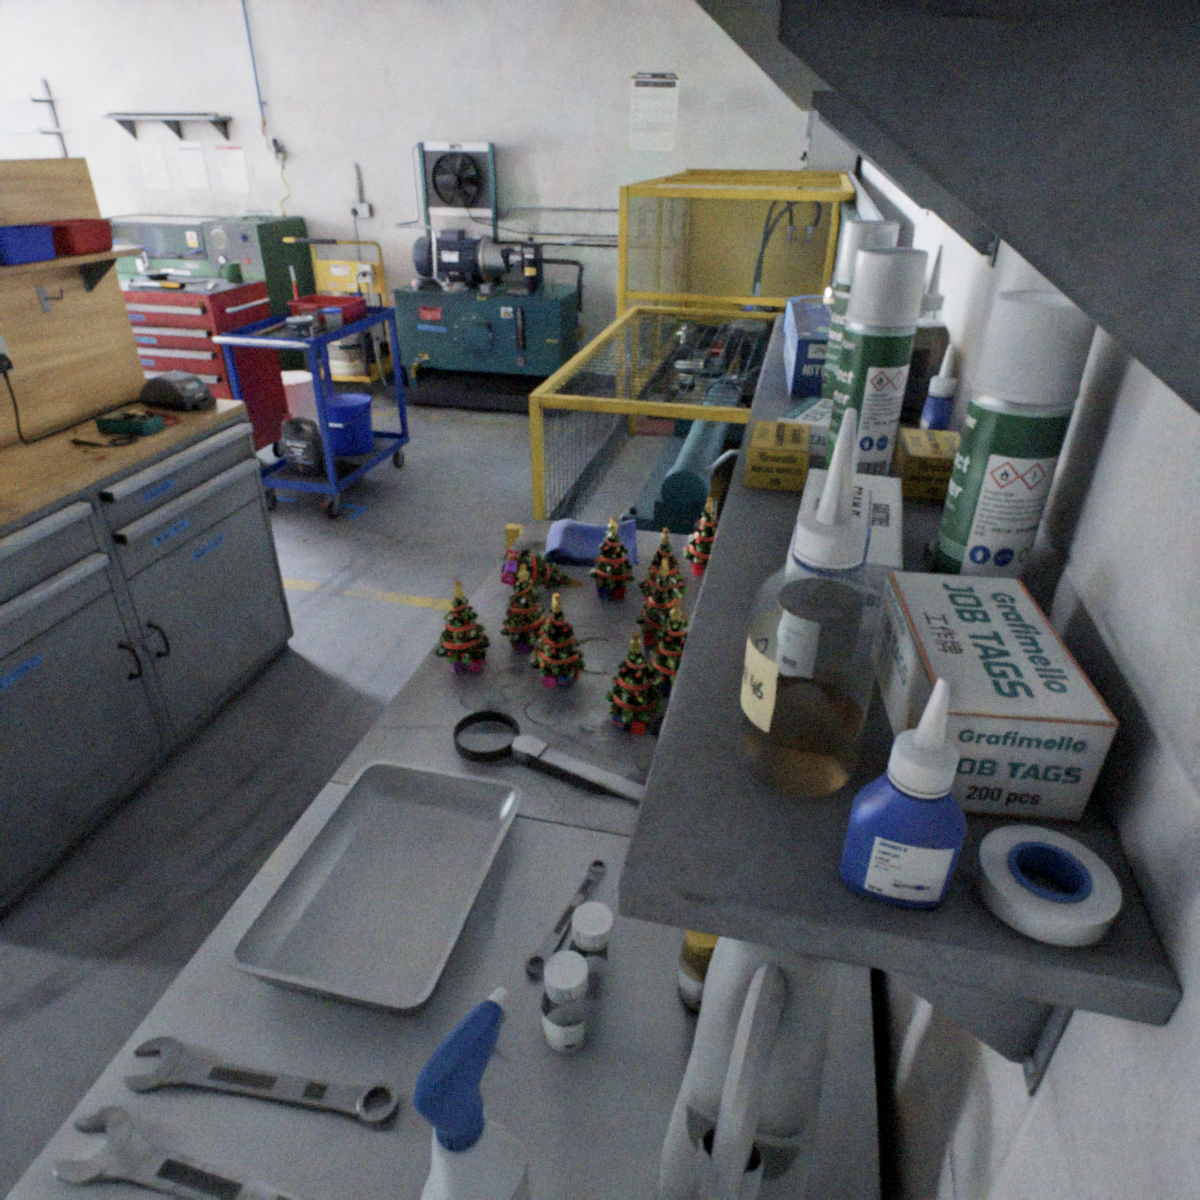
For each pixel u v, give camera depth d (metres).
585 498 2.470
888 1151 0.759
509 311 5.240
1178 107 0.237
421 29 5.188
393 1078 0.757
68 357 2.285
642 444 2.907
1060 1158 0.397
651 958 0.869
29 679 1.897
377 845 1.003
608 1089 0.750
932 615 0.434
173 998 0.825
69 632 1.990
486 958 0.868
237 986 0.837
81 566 1.972
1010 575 0.505
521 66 5.156
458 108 5.358
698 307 4.179
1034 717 0.359
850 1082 0.757
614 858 0.989
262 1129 0.717
